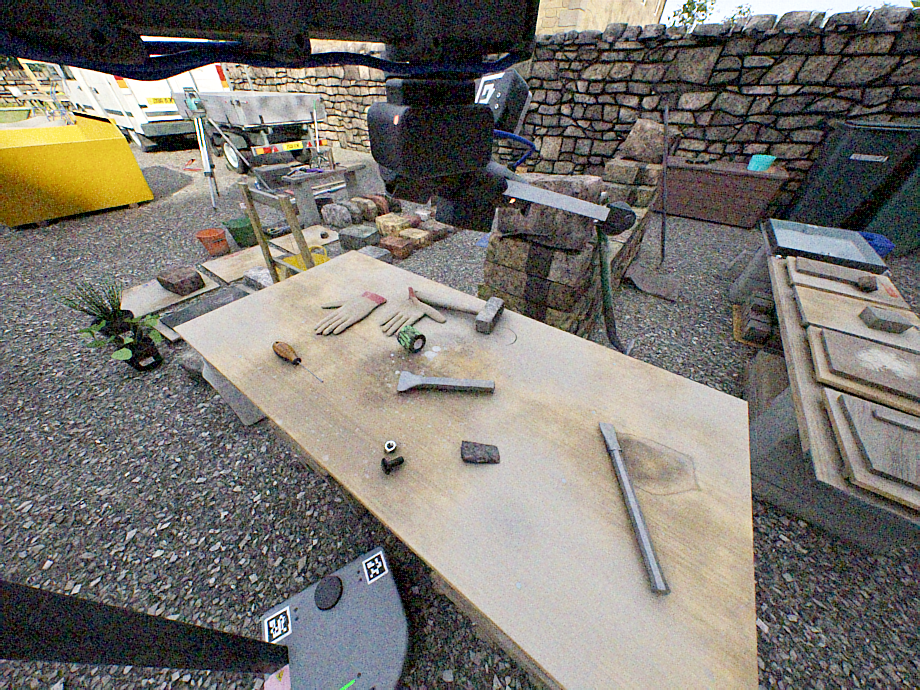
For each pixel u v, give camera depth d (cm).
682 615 36.6
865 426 84.9
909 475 74.3
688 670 33.2
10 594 27.2
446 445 53.5
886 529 97.5
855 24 269.8
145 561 100.5
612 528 43.7
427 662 84.1
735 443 54.2
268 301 87.7
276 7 10.6
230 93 553.3
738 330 196.5
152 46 12.5
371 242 284.5
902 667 83.6
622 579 39.2
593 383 64.8
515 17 15.2
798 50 294.0
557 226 109.0
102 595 94.4
